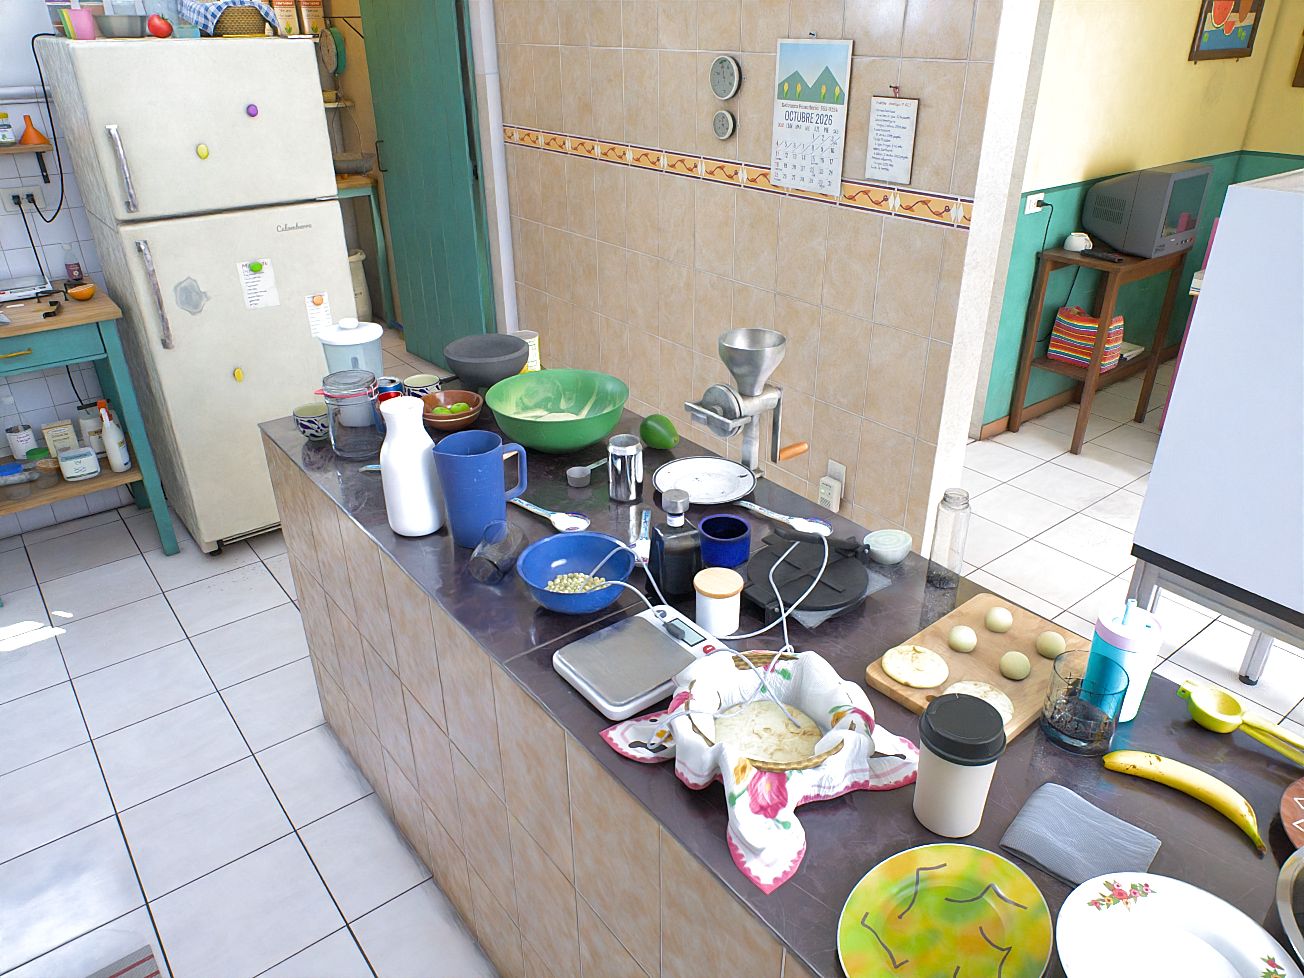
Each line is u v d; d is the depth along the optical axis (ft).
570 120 11.630
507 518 5.496
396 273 16.107
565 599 4.389
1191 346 5.191
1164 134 13.396
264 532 10.746
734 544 4.810
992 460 12.673
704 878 3.309
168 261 8.848
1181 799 3.510
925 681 4.000
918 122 7.731
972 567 10.239
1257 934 2.536
